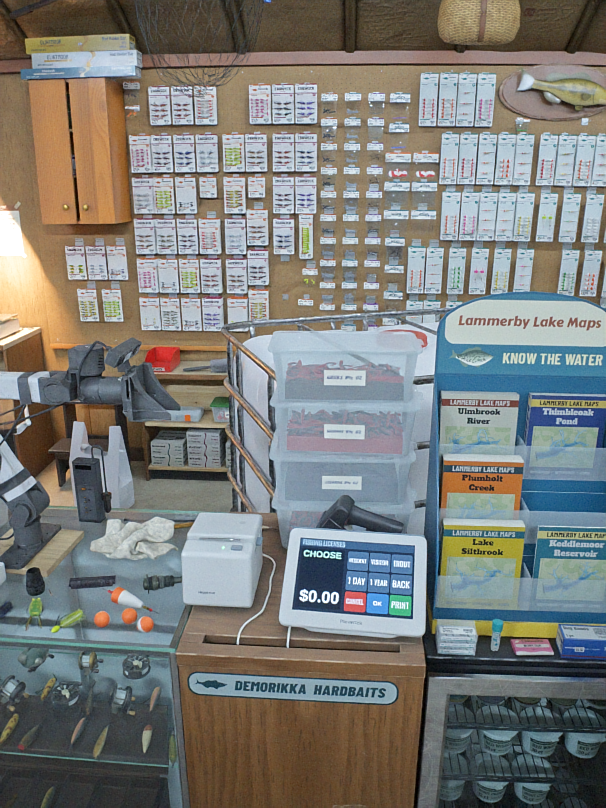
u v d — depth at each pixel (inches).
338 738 51.56
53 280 161.46
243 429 107.45
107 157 140.37
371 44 138.61
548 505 57.35
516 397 56.78
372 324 159.15
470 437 57.99
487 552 54.44
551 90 137.12
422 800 54.56
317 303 158.59
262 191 148.65
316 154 146.22
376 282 152.74
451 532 54.21
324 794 53.55
